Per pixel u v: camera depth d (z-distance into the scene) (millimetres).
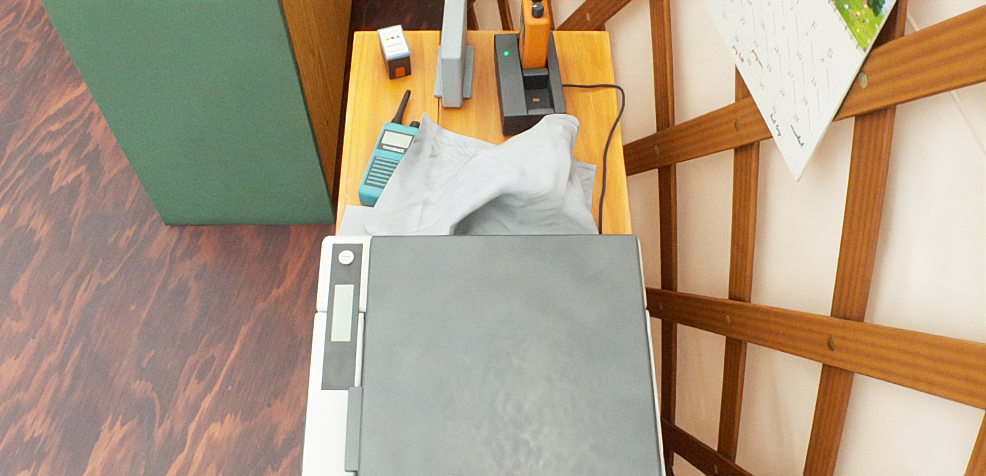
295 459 1727
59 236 1973
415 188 1064
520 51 1139
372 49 1198
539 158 986
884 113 772
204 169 1799
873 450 929
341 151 2108
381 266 859
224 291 1913
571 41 1212
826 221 972
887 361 813
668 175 1382
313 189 1875
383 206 1033
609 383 803
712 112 1139
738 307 1183
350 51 2270
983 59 607
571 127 1038
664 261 1493
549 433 778
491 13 2180
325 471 771
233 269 1941
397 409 786
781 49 907
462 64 1103
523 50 1108
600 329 830
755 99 993
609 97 1163
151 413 1766
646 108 1477
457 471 759
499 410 788
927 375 744
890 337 802
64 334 1849
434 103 1152
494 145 1108
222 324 1872
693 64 1249
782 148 954
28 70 2229
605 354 817
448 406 789
